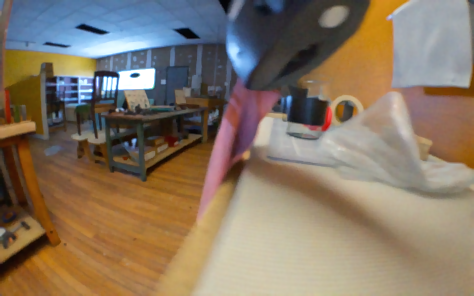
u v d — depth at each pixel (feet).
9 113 1.569
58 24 9.308
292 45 0.351
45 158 6.467
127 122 5.527
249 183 0.454
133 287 2.224
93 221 3.552
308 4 0.251
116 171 6.478
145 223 3.938
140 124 5.440
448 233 0.193
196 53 21.348
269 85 0.534
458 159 0.813
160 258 2.994
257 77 0.465
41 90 8.348
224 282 0.181
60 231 2.869
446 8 0.574
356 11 0.270
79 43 15.418
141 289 2.228
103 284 2.089
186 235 3.764
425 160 0.709
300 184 0.460
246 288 0.173
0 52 1.797
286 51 0.367
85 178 5.498
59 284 1.713
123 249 2.997
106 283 2.130
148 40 18.339
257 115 0.662
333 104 1.723
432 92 1.148
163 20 12.902
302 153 0.717
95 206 4.135
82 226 3.273
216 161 0.626
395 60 1.461
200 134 12.586
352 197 0.388
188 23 13.899
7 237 1.553
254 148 0.783
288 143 0.873
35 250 2.084
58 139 9.810
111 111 5.574
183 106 9.059
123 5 9.275
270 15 0.327
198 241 0.333
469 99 0.683
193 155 9.259
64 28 10.417
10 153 2.330
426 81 1.022
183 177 6.699
